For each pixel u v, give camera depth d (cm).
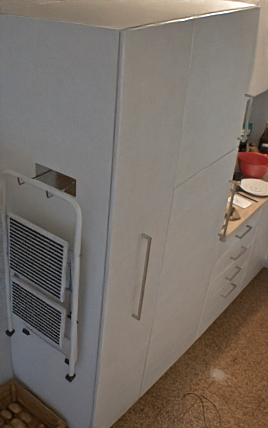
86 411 221.8
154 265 197.9
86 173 159.6
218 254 254.4
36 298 192.0
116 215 159.9
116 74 134.4
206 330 309.6
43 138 168.3
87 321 192.4
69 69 146.4
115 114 141.4
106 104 141.5
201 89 169.7
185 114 167.9
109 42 131.4
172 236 199.8
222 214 234.9
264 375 274.1
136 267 186.2
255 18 181.8
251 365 281.6
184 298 241.4
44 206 183.3
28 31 152.3
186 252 218.5
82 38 137.7
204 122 181.4
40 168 175.4
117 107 139.2
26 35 153.7
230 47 174.5
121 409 240.9
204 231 225.2
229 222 254.4
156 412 258.2
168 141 166.3
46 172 173.9
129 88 137.7
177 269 218.5
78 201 168.0
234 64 182.3
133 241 175.9
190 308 255.1
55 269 174.3
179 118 165.8
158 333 234.0
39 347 229.8
